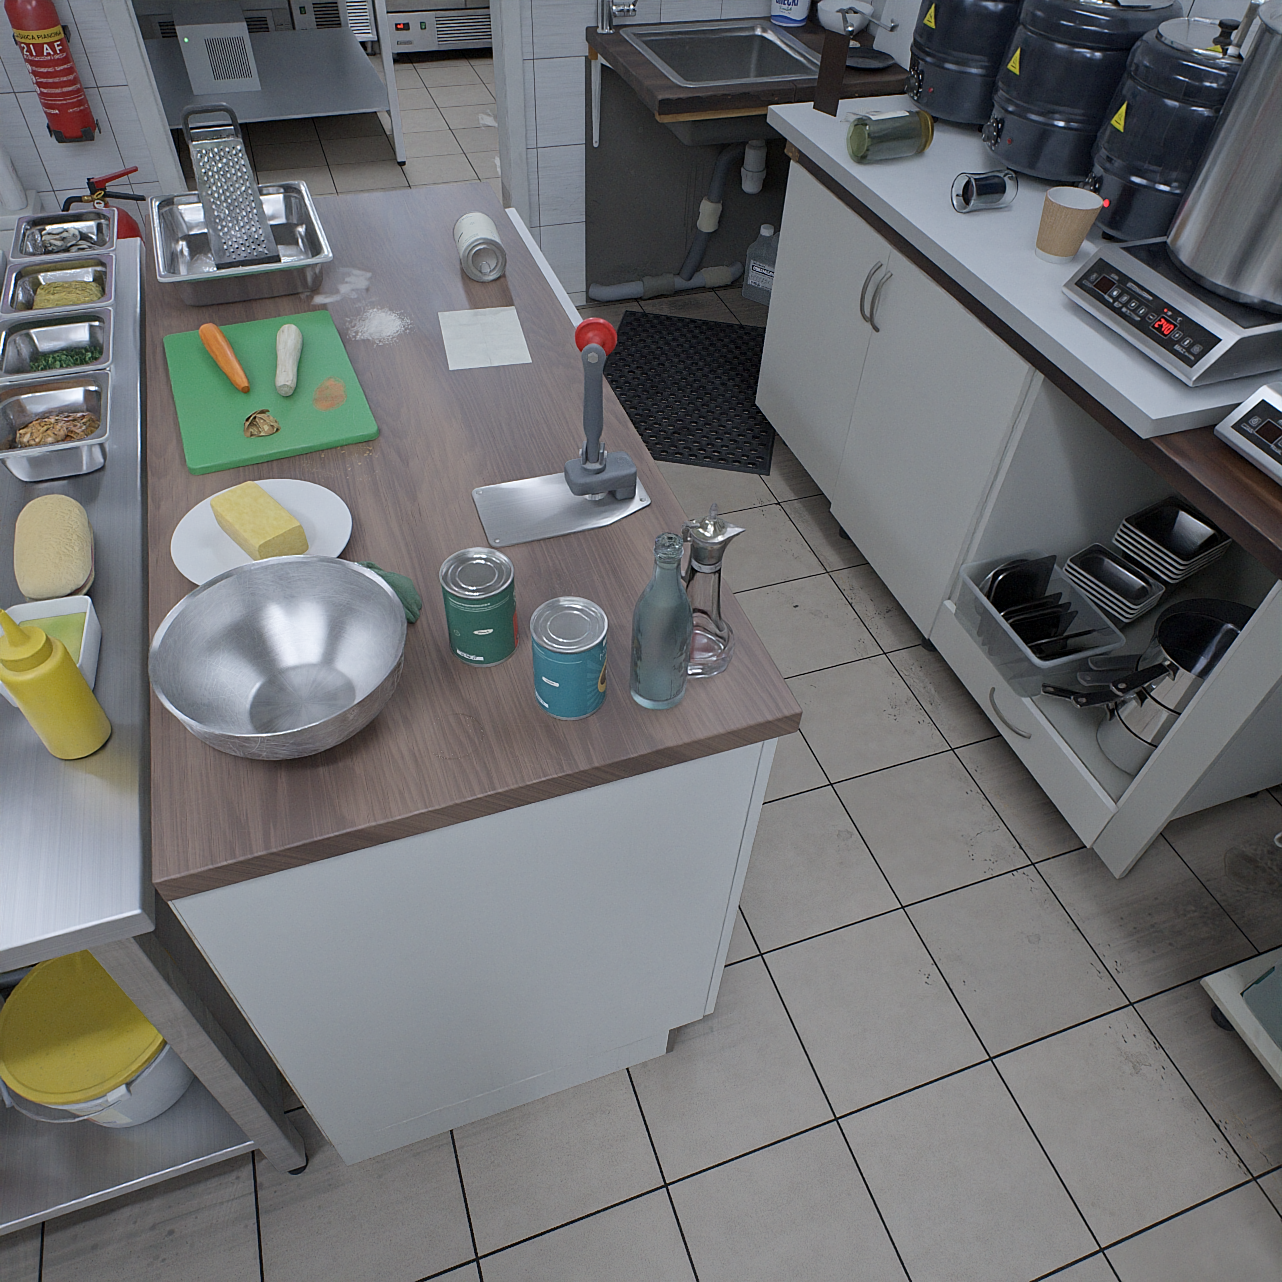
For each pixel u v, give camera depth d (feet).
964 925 6.095
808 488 9.137
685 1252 4.809
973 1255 4.851
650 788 3.382
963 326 6.121
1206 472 4.744
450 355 4.837
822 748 7.016
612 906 3.930
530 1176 5.015
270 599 3.357
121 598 3.762
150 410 4.410
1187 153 5.490
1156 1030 5.680
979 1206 5.004
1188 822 6.700
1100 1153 5.203
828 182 7.254
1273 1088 5.477
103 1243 4.737
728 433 9.670
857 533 8.008
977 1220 4.959
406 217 5.914
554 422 4.473
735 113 8.317
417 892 3.346
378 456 4.240
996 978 5.863
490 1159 5.063
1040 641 6.171
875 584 8.250
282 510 3.697
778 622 7.887
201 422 4.289
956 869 6.370
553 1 9.067
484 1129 5.162
